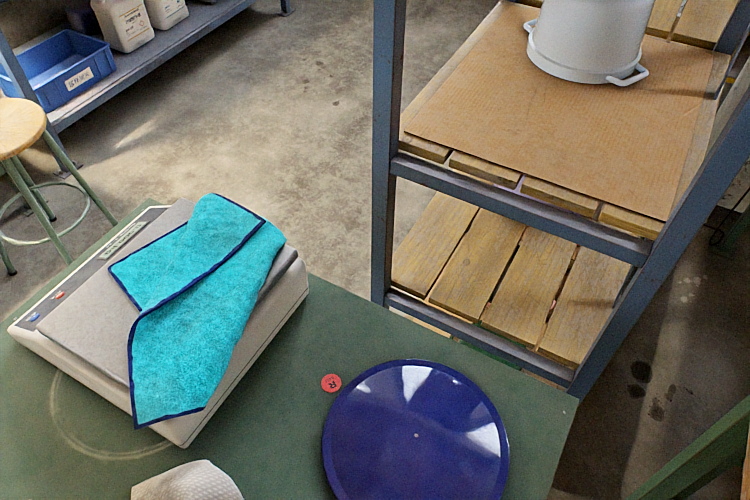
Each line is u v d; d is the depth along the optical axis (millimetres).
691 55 1116
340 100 2658
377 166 963
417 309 1220
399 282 1244
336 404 736
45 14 2667
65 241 2067
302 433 721
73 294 727
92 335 686
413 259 1288
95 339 682
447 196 1426
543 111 992
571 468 1522
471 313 1189
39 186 1967
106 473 688
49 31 2648
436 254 1298
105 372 657
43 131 1636
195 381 642
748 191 1822
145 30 2541
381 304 1269
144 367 651
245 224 779
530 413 739
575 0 971
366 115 2580
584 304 1205
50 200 2210
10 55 1922
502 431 712
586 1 962
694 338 1793
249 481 682
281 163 2357
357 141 2454
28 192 1662
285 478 684
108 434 721
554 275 1257
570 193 859
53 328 692
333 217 2148
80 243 2061
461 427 701
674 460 1095
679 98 1018
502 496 670
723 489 1486
